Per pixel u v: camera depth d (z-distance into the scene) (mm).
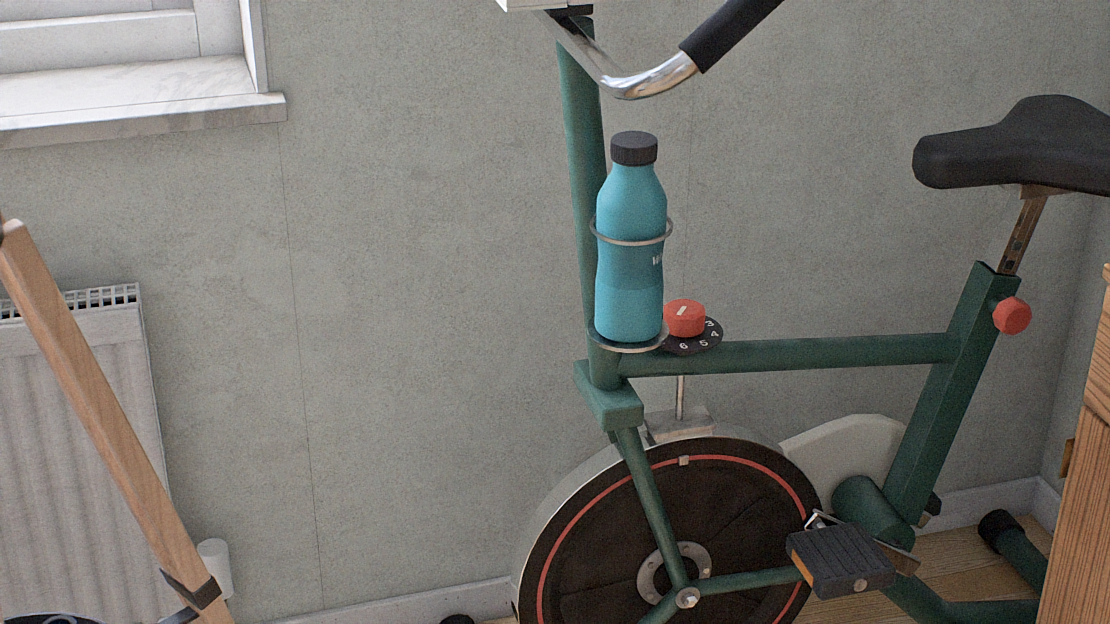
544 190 1845
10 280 1116
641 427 2071
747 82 1859
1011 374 2237
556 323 1945
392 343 1885
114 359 1684
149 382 1713
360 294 1837
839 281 2053
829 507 1922
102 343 1666
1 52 1715
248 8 1624
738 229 1961
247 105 1639
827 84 1896
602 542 1742
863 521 1836
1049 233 2127
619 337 1456
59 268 1703
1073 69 2001
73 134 1594
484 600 2120
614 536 1742
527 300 1915
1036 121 1674
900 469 1845
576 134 1469
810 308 2061
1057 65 1990
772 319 2050
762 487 1771
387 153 1758
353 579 2046
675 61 1209
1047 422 2309
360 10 1665
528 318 1928
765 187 1942
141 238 1716
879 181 1993
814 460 1874
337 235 1789
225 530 1944
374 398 1916
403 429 1952
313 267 1800
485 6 1708
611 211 1395
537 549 1703
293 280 1800
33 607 1806
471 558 2091
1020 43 1955
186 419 1847
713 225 1946
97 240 1701
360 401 1912
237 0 1768
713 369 1657
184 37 1770
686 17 1791
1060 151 1609
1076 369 2223
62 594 1810
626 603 1798
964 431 2264
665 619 1765
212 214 1728
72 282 1716
